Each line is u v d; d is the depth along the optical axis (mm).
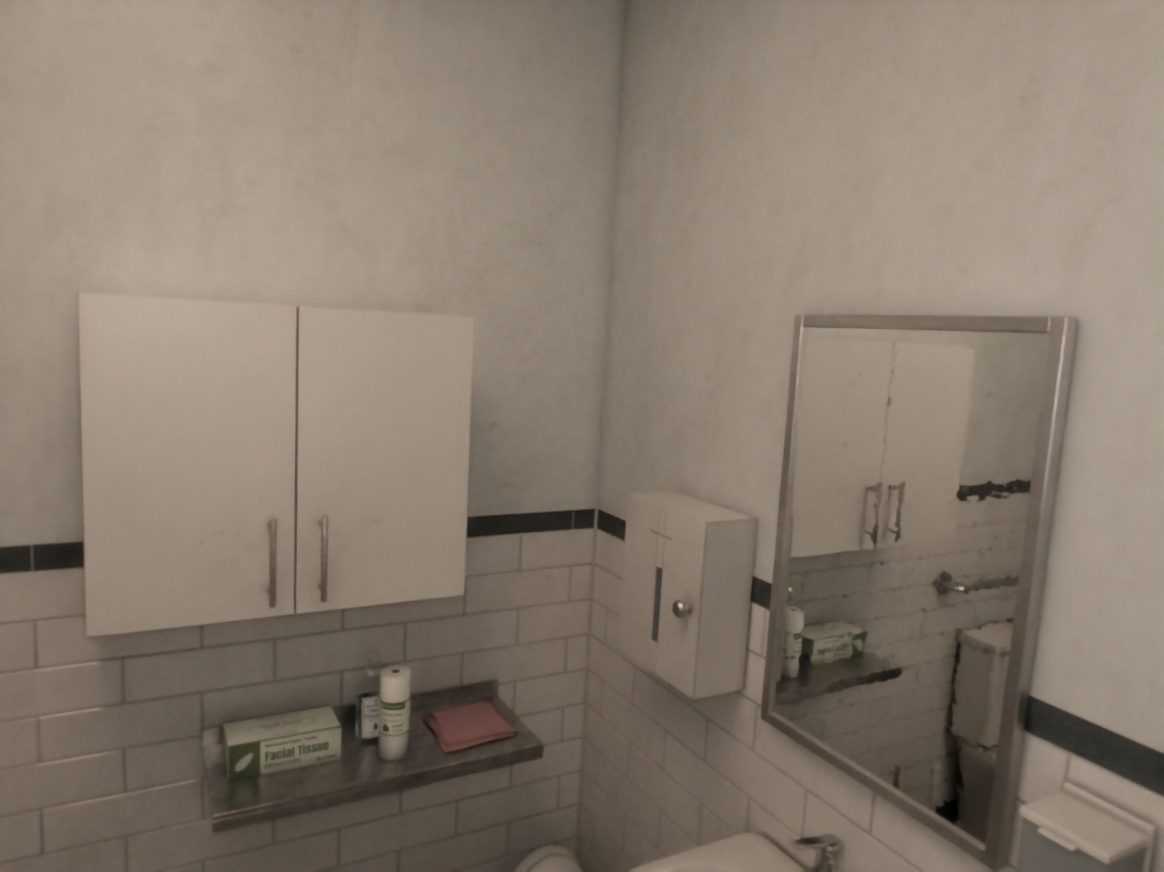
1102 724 1039
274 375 1500
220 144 1638
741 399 1653
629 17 2007
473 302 1938
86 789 1682
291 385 1516
